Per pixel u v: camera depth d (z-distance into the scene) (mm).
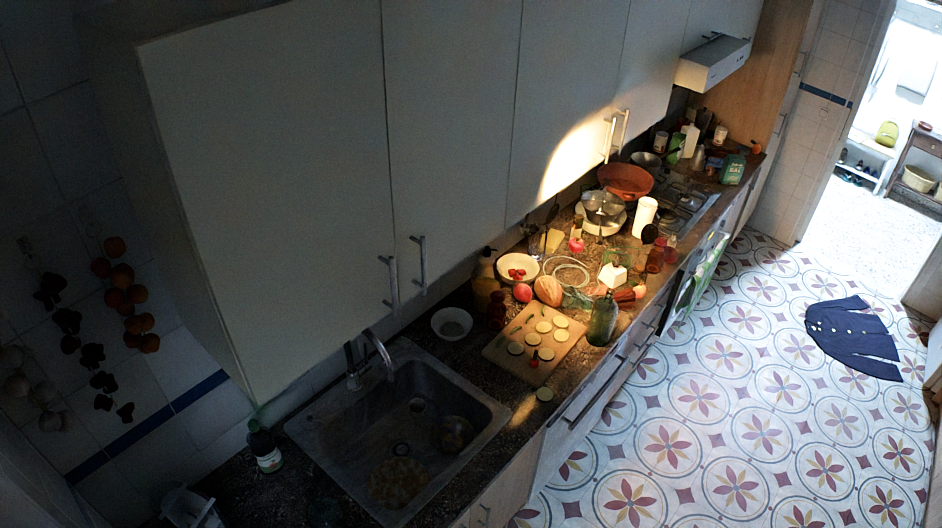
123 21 662
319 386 1735
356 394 1731
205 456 1446
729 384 2944
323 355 1135
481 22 1042
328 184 932
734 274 3693
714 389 2917
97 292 990
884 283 3687
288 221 898
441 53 998
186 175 709
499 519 2030
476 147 1230
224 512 1390
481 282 2031
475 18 1023
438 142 1116
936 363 2799
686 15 1877
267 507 1416
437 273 1345
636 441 2657
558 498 2415
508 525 2308
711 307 3427
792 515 2319
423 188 1148
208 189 748
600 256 2325
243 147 763
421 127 1053
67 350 916
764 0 2748
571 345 1903
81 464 1106
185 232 777
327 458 1548
